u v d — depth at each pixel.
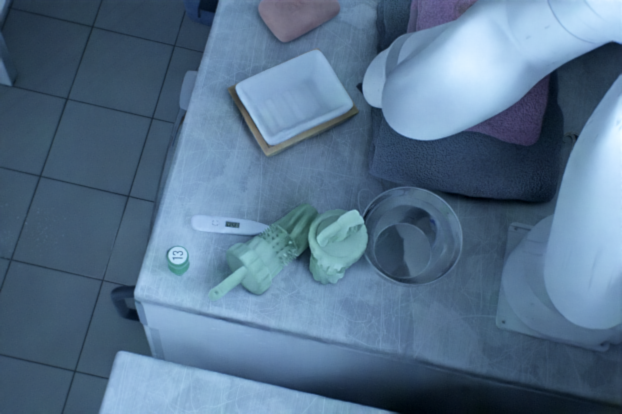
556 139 1.061
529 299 0.988
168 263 0.999
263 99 1.086
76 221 2.050
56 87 2.167
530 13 0.687
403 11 1.121
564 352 1.031
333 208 1.069
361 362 1.071
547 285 0.785
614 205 0.623
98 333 1.962
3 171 2.076
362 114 1.118
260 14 1.142
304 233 1.010
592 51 1.186
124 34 2.240
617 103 0.617
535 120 1.025
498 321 1.031
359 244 0.940
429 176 1.060
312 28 1.143
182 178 1.064
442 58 0.735
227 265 1.030
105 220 2.057
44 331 1.952
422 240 1.062
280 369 1.188
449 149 1.055
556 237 0.712
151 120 2.162
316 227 0.941
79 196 2.072
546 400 1.059
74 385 1.916
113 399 0.964
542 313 0.986
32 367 1.922
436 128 0.795
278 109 1.083
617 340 1.026
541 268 0.981
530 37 0.700
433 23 1.039
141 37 2.241
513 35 0.713
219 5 1.157
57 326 1.959
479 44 0.714
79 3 2.258
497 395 1.083
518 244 1.040
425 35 0.857
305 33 1.153
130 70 2.203
